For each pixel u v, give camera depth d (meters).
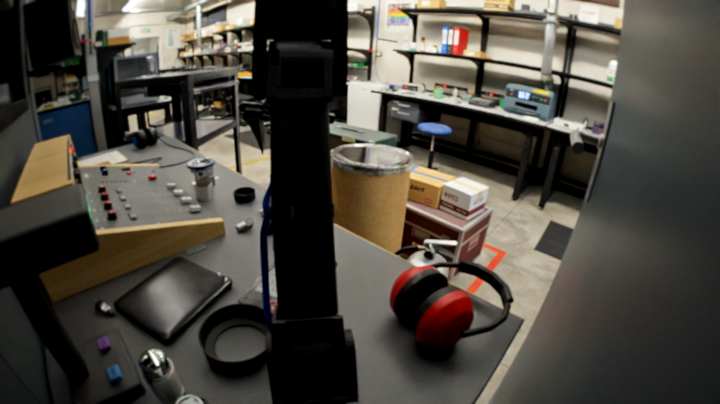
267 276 0.299
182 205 0.684
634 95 0.304
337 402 0.270
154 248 0.546
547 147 3.103
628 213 0.245
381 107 3.607
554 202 2.939
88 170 0.742
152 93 1.589
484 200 1.794
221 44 6.639
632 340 0.144
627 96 0.348
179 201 0.702
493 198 2.912
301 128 0.264
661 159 0.181
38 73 0.779
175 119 2.251
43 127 1.808
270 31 0.250
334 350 0.261
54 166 0.456
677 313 0.103
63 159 0.494
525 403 0.375
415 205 1.857
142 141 1.213
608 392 0.143
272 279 0.536
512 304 1.598
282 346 0.250
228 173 0.996
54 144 0.607
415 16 3.625
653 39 0.226
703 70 0.113
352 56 4.662
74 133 2.044
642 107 0.259
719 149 0.094
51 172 0.428
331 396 0.276
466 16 3.326
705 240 0.095
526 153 2.665
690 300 0.094
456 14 3.192
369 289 0.541
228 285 0.507
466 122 3.812
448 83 3.799
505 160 3.494
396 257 0.632
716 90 0.098
